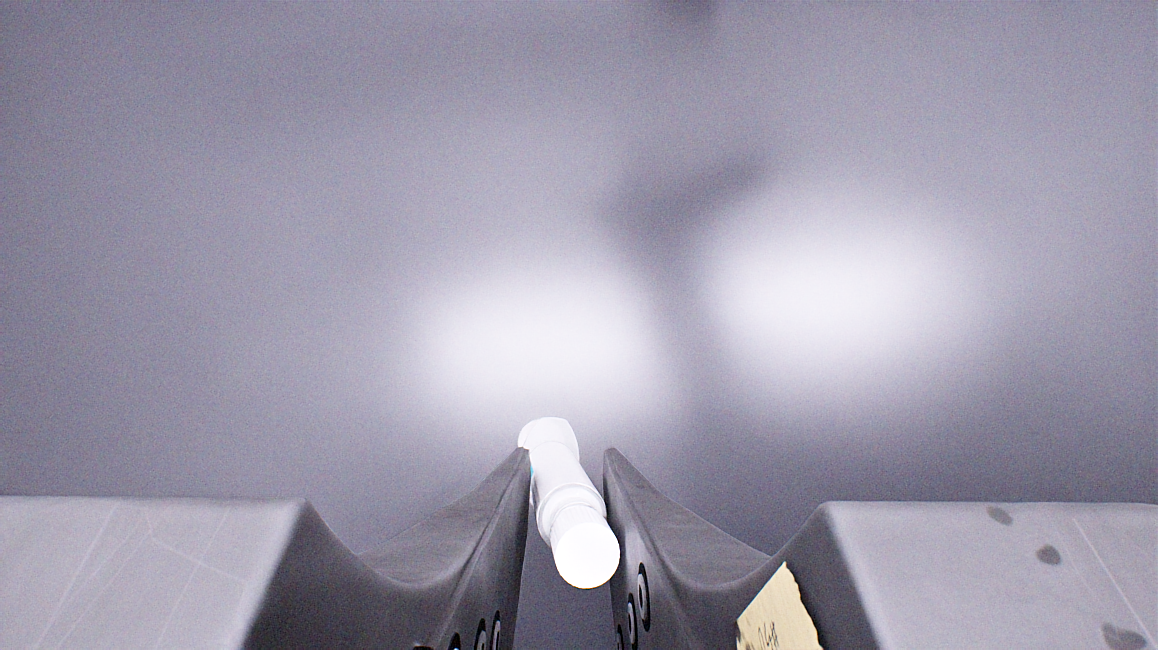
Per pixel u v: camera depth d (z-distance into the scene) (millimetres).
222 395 287
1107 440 272
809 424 277
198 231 303
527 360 286
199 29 326
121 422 285
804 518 269
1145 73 306
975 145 301
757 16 319
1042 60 309
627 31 319
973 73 309
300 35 324
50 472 282
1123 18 313
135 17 329
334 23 325
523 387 284
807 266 291
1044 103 304
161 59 323
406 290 294
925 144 302
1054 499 267
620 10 322
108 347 293
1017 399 276
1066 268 288
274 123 314
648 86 312
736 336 286
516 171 305
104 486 280
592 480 274
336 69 319
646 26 319
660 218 298
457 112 312
